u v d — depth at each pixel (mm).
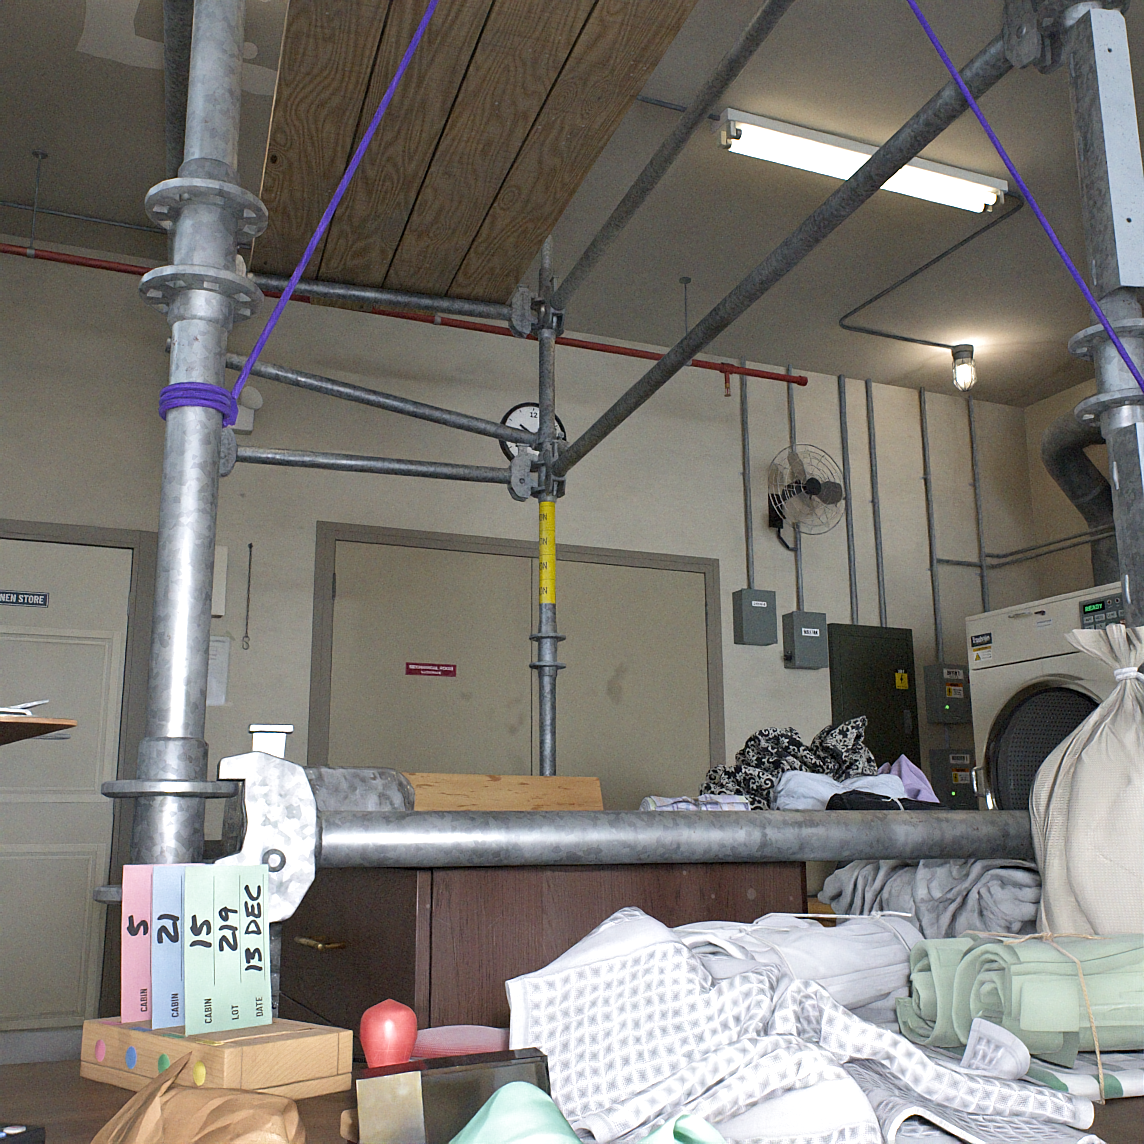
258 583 5140
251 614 5103
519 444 3894
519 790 3578
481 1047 773
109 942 4631
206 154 1180
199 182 1138
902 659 6365
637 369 6114
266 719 5042
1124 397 1452
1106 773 1044
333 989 1806
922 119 1928
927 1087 615
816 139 4289
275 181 3229
